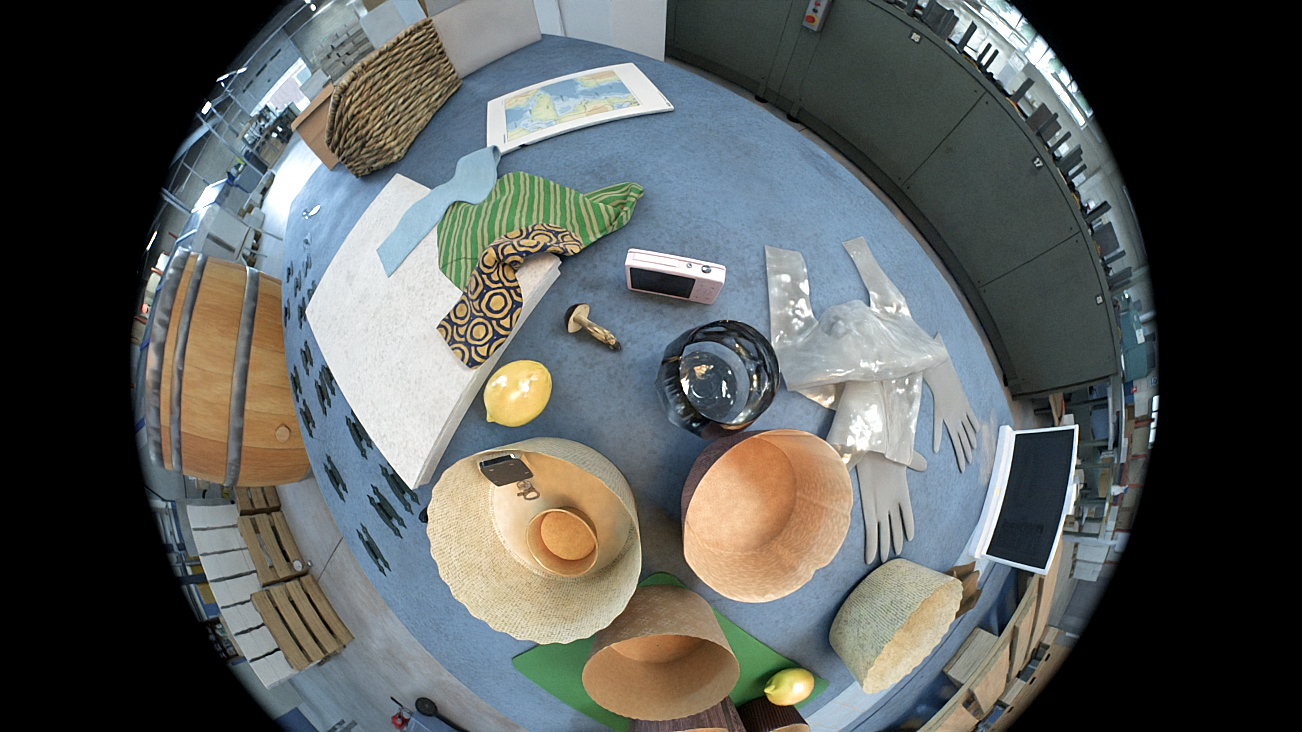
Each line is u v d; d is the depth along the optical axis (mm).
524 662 237
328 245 363
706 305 325
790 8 512
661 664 237
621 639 173
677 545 278
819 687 215
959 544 252
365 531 266
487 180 352
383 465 288
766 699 210
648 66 435
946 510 269
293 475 409
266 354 307
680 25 930
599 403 306
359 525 268
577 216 326
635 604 227
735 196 355
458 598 168
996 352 842
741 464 291
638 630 181
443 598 255
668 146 374
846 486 208
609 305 325
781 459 291
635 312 324
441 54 319
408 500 281
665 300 326
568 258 337
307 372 310
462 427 300
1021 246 451
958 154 509
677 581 266
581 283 330
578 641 248
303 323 330
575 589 249
